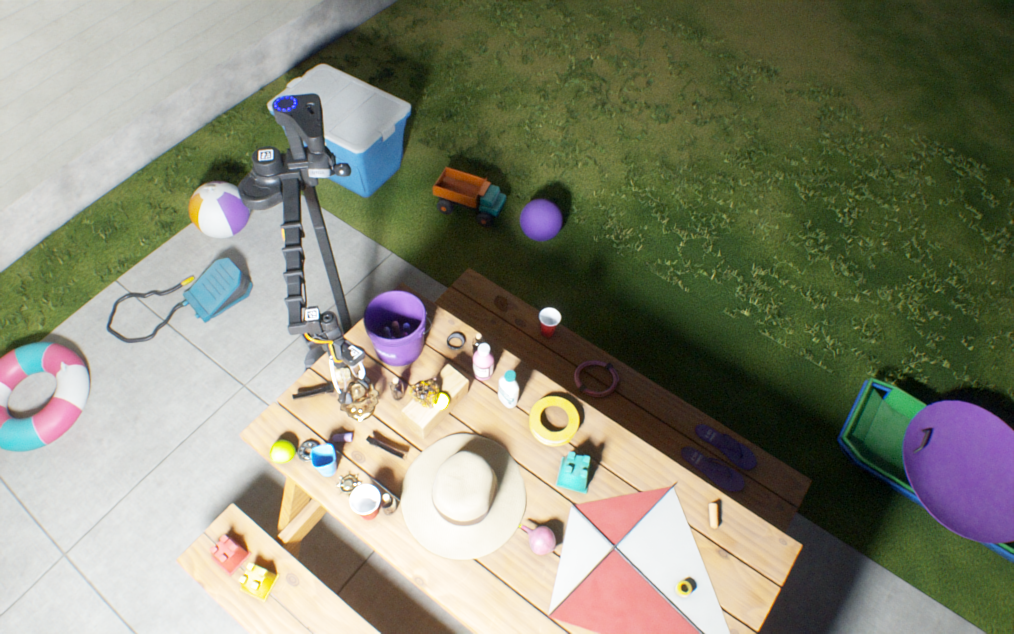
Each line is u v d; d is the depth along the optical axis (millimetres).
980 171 3918
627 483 2019
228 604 2051
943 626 2456
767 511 2274
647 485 2001
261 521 2634
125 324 3126
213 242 3420
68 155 3284
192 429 2843
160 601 2443
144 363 3013
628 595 1822
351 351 1887
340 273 3334
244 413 2892
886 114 4168
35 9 2766
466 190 3545
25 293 3213
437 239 3480
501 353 2242
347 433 2065
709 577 1856
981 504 2610
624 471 2023
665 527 1930
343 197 3626
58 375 2824
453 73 4250
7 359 2844
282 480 2731
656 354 3125
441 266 3380
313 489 1963
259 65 4016
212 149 3811
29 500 2628
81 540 2552
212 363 3025
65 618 2380
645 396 2507
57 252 3363
